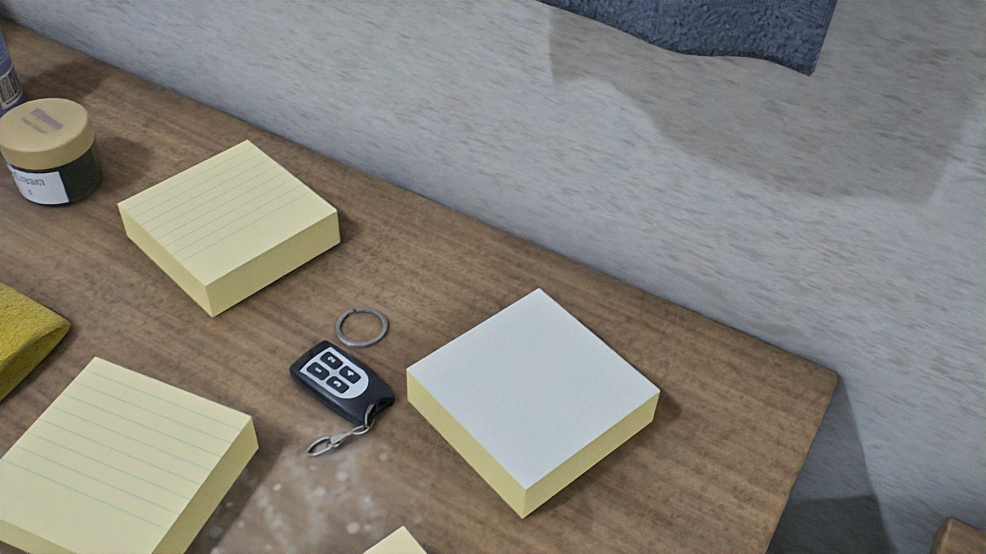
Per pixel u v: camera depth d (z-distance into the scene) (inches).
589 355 22.06
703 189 22.35
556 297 24.86
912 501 25.14
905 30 17.72
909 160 19.27
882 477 25.16
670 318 24.50
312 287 24.77
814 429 22.31
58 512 18.74
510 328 22.54
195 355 23.07
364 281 24.99
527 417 20.78
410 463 21.20
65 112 26.07
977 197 19.02
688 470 21.35
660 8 15.91
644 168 22.86
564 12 21.30
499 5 22.09
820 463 26.04
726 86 20.36
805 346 23.73
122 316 23.83
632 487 20.99
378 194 27.38
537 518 20.37
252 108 29.19
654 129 22.01
